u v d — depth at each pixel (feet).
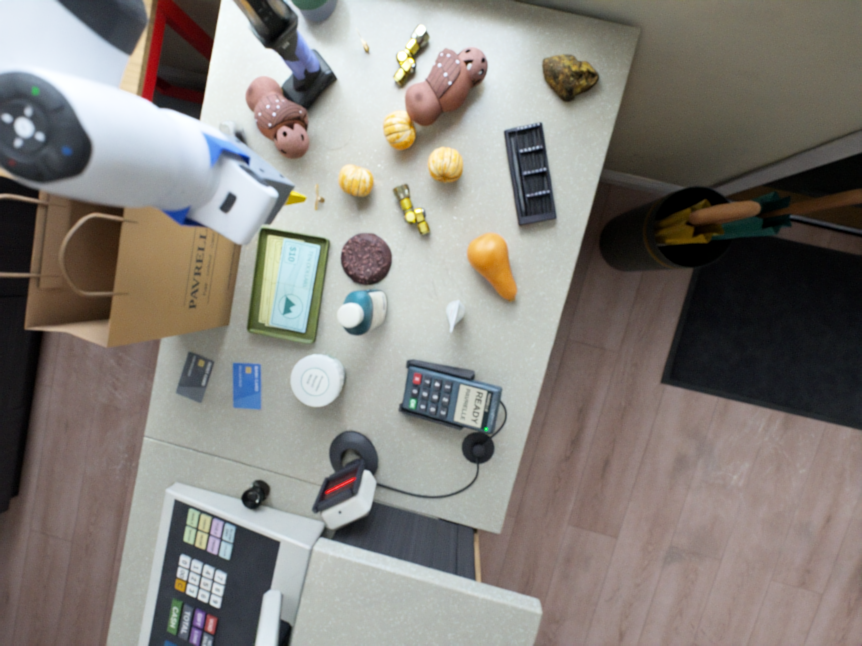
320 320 2.624
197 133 1.298
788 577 5.505
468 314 2.555
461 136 2.468
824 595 5.492
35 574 6.302
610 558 5.652
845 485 5.352
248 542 2.548
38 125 0.936
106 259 2.114
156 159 1.122
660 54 2.624
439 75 2.223
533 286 2.513
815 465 5.357
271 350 2.663
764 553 5.500
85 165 0.983
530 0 2.434
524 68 2.411
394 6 2.432
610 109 2.397
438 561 2.281
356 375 2.638
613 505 5.587
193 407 2.734
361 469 2.350
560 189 2.454
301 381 2.452
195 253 2.185
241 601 2.580
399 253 2.553
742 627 5.606
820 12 2.024
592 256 5.330
